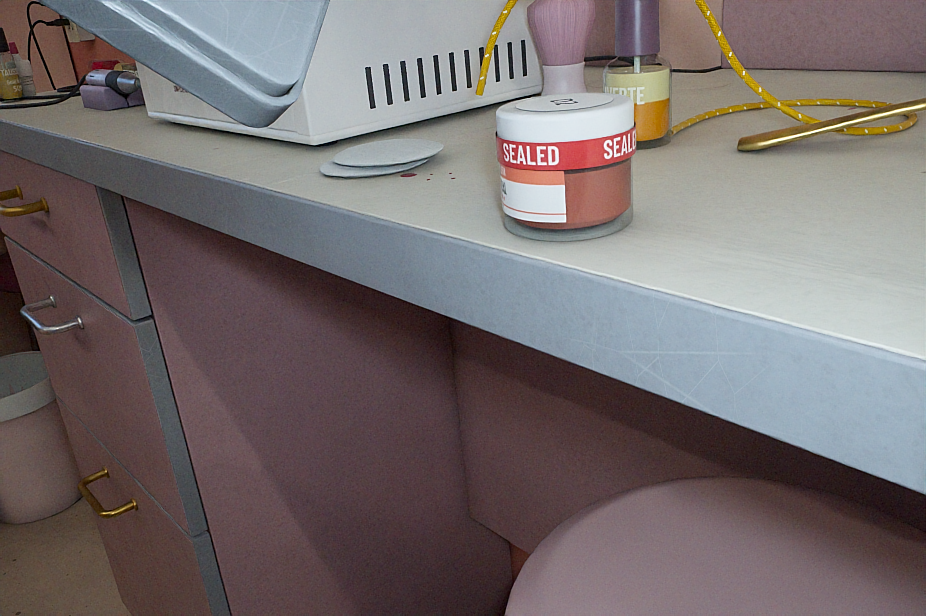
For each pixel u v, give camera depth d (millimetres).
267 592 845
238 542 805
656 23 371
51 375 1066
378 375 875
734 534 509
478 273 279
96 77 771
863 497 592
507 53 536
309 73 443
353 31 455
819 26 558
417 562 988
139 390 737
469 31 510
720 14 635
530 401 858
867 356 181
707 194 306
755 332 201
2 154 858
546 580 489
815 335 190
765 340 200
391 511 937
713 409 219
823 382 191
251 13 84
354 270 344
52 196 751
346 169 390
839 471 600
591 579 485
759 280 223
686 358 221
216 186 426
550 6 484
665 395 231
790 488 548
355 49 458
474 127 487
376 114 478
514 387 872
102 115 719
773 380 202
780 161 342
